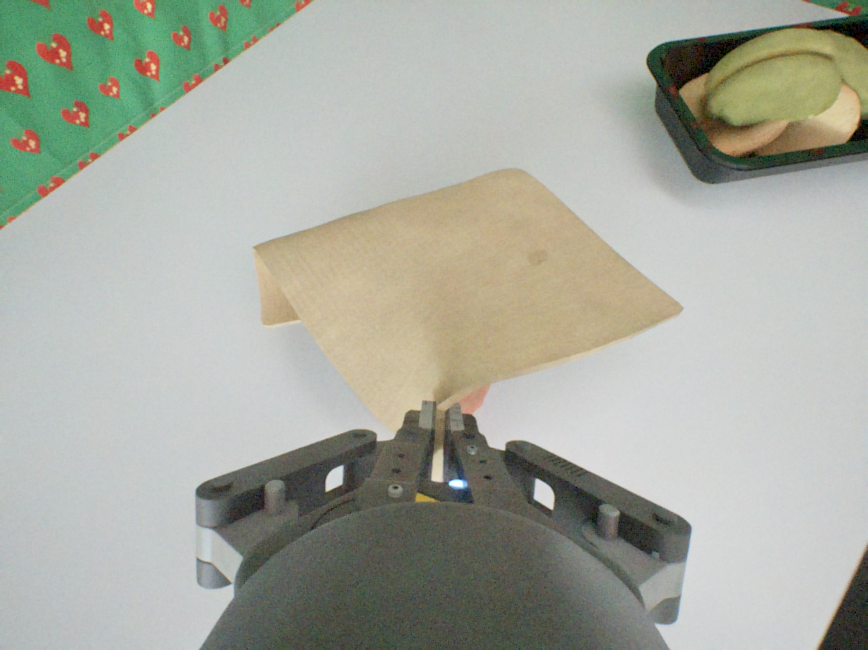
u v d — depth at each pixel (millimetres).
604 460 280
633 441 284
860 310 321
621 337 225
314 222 369
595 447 283
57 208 382
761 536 259
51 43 337
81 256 359
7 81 328
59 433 296
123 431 295
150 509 273
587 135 405
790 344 311
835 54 313
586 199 373
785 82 311
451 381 187
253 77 453
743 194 371
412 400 213
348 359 243
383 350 239
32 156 365
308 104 433
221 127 422
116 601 252
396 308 250
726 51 391
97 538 267
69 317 334
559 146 400
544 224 294
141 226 371
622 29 473
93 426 297
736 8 485
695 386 299
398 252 275
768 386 298
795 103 322
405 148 404
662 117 393
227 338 324
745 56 326
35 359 320
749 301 327
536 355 199
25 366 318
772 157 321
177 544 264
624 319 239
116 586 256
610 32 472
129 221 374
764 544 257
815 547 256
